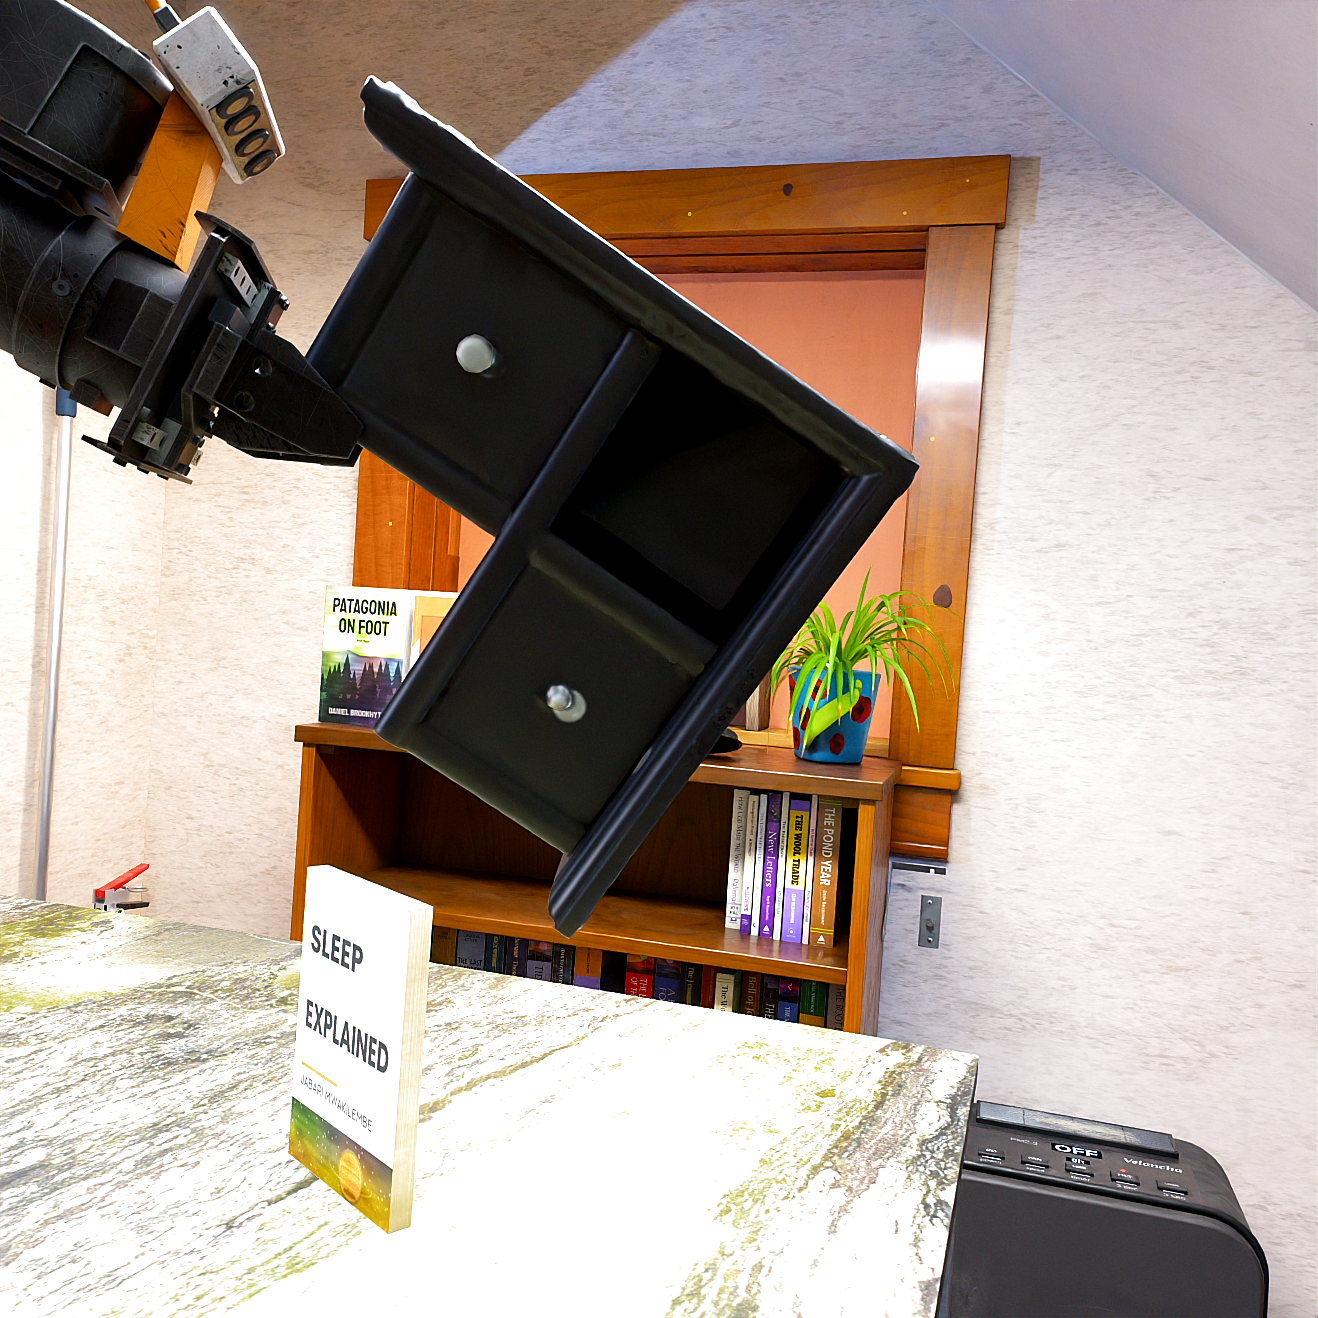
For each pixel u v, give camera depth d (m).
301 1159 0.770
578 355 0.451
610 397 0.450
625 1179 0.776
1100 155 1.617
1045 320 1.636
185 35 0.416
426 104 1.879
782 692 1.908
